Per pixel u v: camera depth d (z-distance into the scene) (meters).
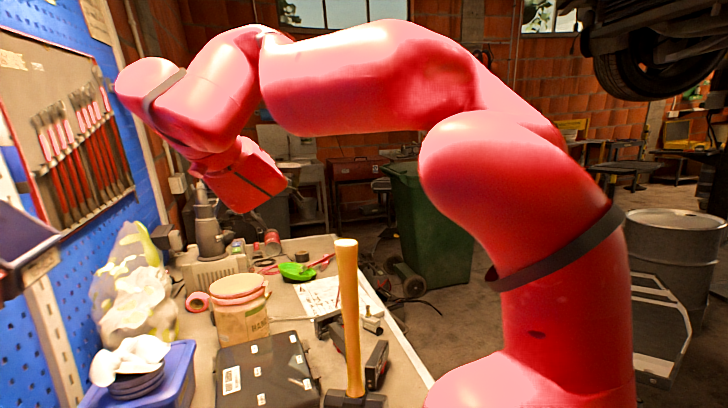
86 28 1.274
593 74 6.107
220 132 0.457
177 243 1.506
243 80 0.475
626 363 0.276
